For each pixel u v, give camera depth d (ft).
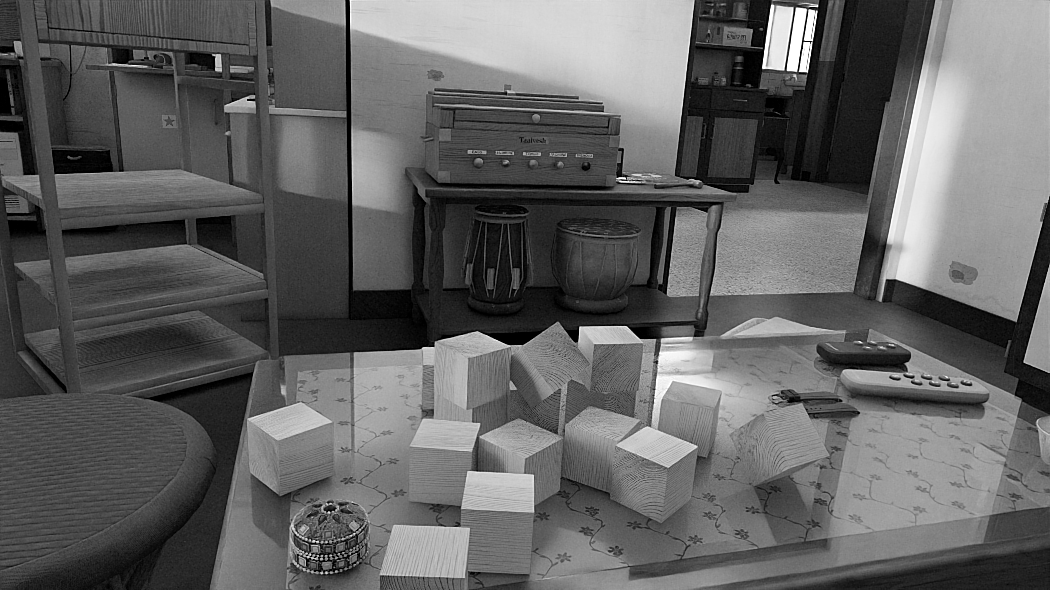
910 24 8.919
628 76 7.797
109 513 2.028
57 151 10.409
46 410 2.587
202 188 5.846
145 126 11.034
